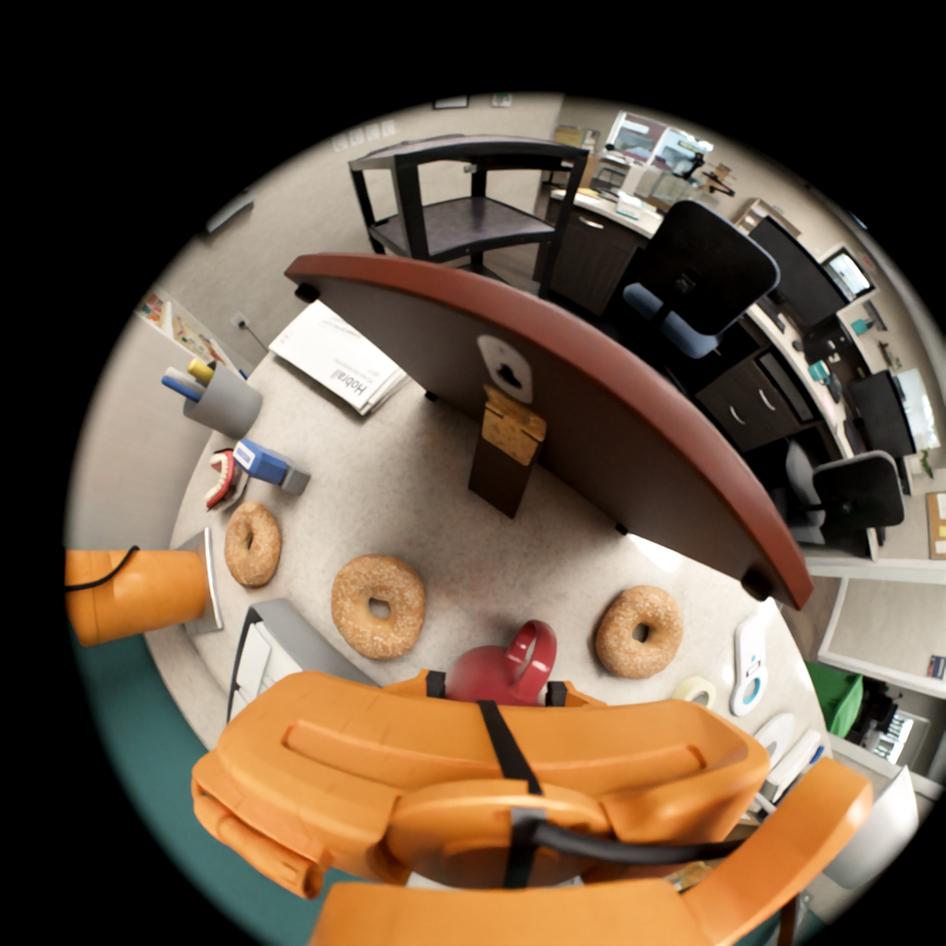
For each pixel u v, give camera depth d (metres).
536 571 0.219
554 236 0.452
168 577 0.096
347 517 0.195
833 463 0.590
